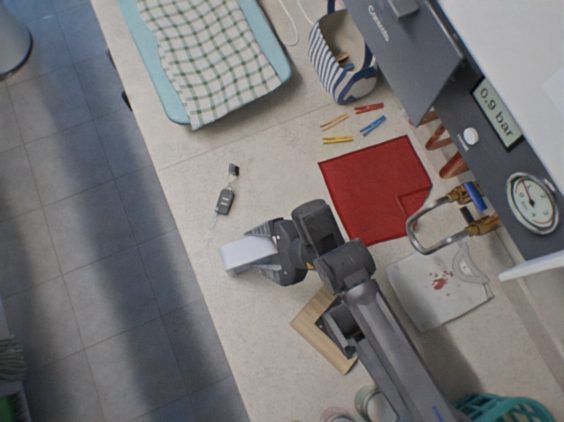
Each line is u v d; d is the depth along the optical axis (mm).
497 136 391
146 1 1054
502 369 904
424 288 941
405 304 929
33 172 1989
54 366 1752
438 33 366
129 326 1799
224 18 1043
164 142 1044
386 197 1005
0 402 1482
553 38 264
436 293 938
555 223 359
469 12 322
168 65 1006
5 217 1927
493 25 305
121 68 1101
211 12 1048
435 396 549
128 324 1801
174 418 1702
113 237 1906
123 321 1805
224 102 977
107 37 1127
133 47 1119
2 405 1479
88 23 2223
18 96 2099
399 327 581
